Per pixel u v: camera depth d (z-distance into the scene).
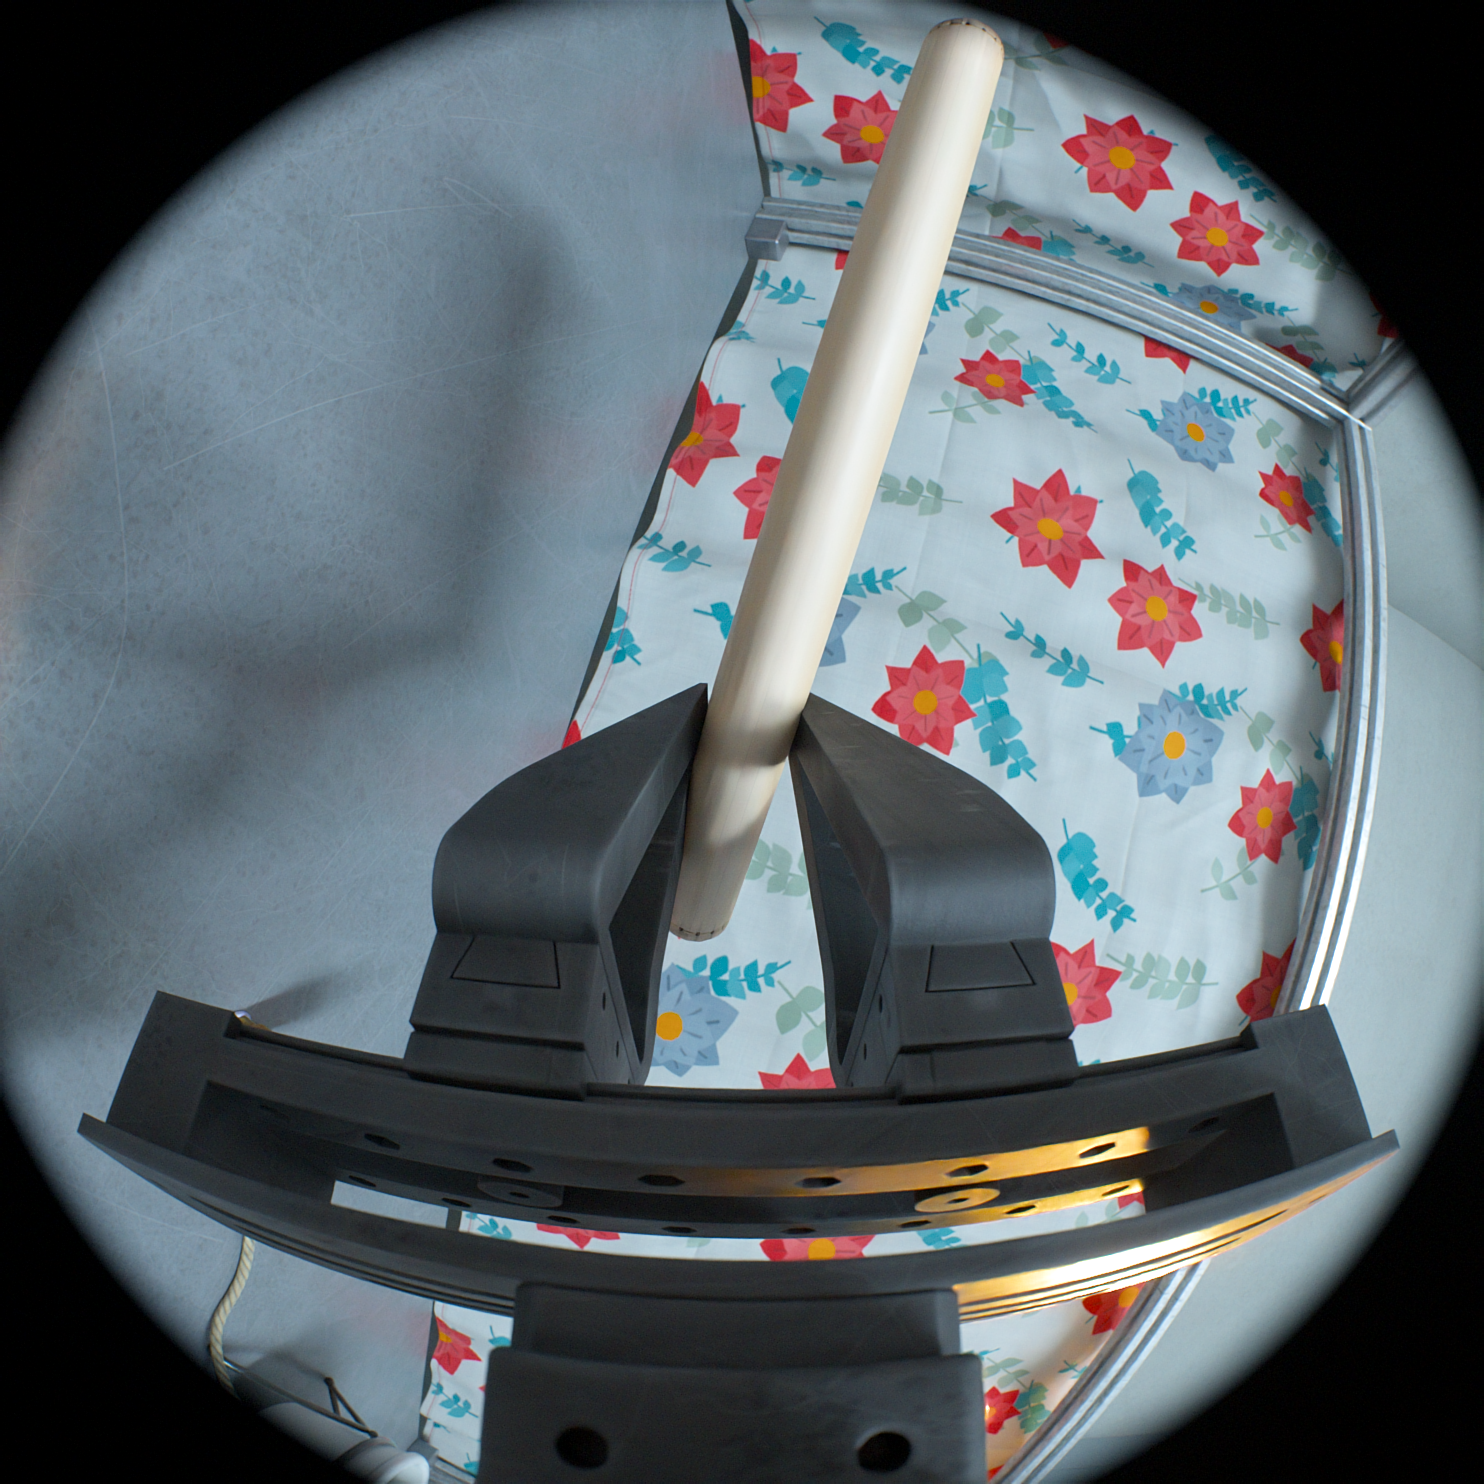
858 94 0.319
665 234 0.332
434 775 0.314
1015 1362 0.380
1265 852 0.392
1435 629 0.679
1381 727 0.339
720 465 0.470
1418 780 0.692
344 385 0.179
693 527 0.478
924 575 0.450
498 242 0.213
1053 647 0.429
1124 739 0.411
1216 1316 0.673
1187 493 0.412
